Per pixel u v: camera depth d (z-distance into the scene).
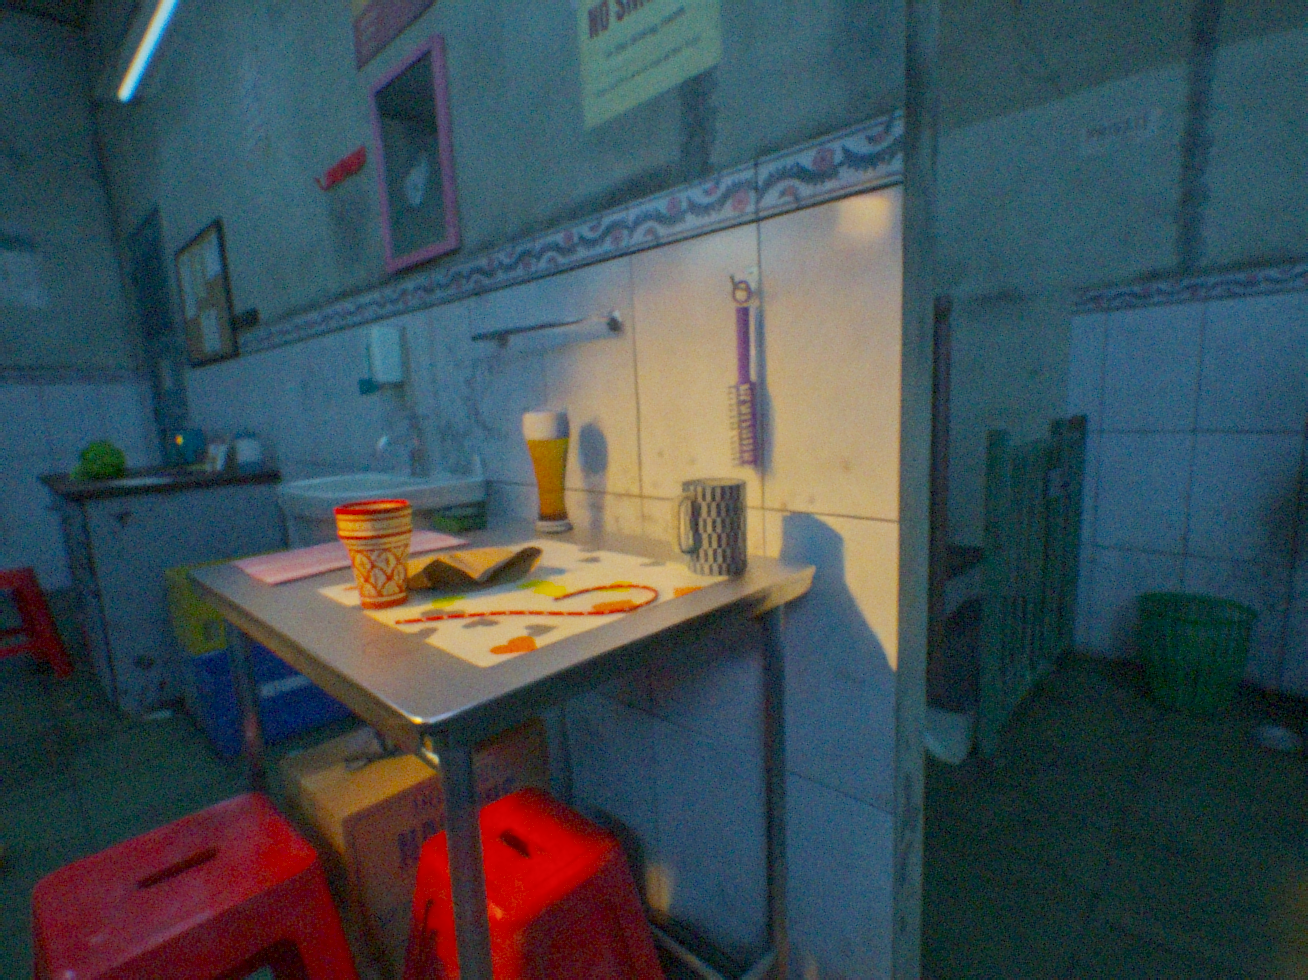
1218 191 1.922
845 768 0.906
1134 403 2.129
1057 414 2.282
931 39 0.773
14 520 3.647
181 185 2.770
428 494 1.316
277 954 0.996
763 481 0.937
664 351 1.029
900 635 0.836
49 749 1.939
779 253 0.866
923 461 0.849
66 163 3.695
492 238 1.300
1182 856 1.319
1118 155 2.069
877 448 0.810
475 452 1.454
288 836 0.809
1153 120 1.997
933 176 0.806
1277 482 1.921
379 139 1.530
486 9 1.215
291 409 2.225
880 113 0.752
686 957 0.918
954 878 1.284
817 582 0.896
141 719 2.111
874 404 0.805
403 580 0.737
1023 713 1.928
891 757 0.855
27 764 1.858
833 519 0.866
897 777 0.863
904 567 0.829
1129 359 2.122
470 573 0.847
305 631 0.667
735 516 0.792
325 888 0.777
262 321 2.304
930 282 0.823
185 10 2.382
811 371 0.858
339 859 0.880
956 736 1.714
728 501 0.785
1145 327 2.082
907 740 0.877
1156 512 2.128
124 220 3.648
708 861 1.120
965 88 2.339
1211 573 2.054
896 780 0.861
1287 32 1.783
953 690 1.707
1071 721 1.866
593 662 0.571
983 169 2.335
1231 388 1.962
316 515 1.251
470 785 0.525
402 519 0.718
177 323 3.144
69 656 2.712
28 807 1.648
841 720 0.900
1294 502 1.902
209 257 2.584
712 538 0.791
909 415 0.806
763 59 0.843
